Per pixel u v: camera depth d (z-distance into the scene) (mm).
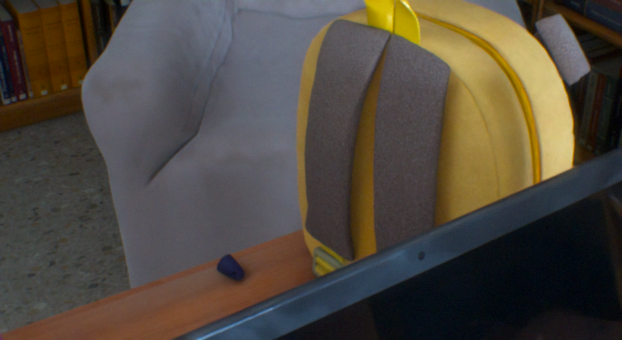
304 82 682
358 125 624
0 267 1990
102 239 2076
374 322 371
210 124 1584
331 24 625
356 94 609
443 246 382
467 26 610
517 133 574
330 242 702
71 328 720
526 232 407
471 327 403
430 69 566
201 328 330
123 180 1577
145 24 1621
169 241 1648
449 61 573
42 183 2275
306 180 689
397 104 585
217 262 792
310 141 662
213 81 1688
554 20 602
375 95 624
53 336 713
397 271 371
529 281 417
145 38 1575
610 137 2165
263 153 1544
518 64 592
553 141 603
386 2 590
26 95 2478
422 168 585
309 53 668
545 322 430
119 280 1952
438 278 384
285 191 1568
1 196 2226
